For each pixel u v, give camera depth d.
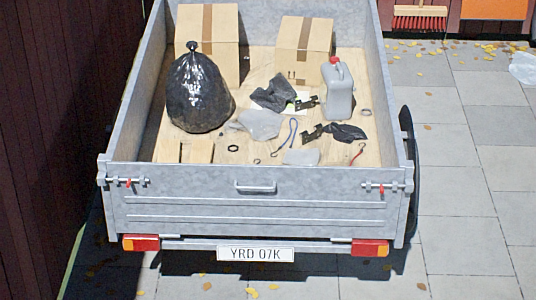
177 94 3.430
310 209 2.909
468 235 3.718
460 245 3.662
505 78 4.872
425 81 4.837
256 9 4.034
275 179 2.828
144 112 3.515
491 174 4.095
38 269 3.037
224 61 3.719
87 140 3.764
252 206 2.907
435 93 4.726
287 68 3.792
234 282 3.462
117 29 4.403
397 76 4.882
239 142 3.454
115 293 3.404
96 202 3.891
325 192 2.858
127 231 2.998
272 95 3.700
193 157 3.301
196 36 3.693
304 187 2.846
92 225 3.755
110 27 4.224
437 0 5.098
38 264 3.036
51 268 3.210
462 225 3.775
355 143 3.455
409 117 3.476
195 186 2.857
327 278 3.485
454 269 3.536
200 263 3.555
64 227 3.393
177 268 3.528
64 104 3.352
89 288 3.427
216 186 2.854
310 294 3.408
